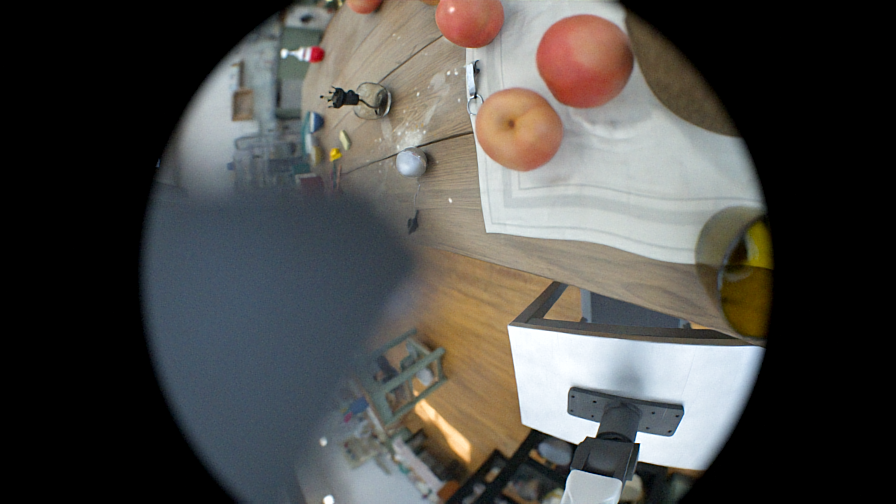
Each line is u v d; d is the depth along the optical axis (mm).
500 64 175
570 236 201
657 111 100
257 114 2290
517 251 254
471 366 1810
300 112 2657
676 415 173
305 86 754
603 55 72
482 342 1596
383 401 1601
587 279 202
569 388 313
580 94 106
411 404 1881
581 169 170
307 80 711
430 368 2138
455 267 1544
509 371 1482
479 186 262
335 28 392
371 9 235
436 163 300
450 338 1899
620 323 573
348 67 396
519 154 152
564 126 164
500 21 128
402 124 323
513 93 126
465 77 212
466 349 1777
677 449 170
